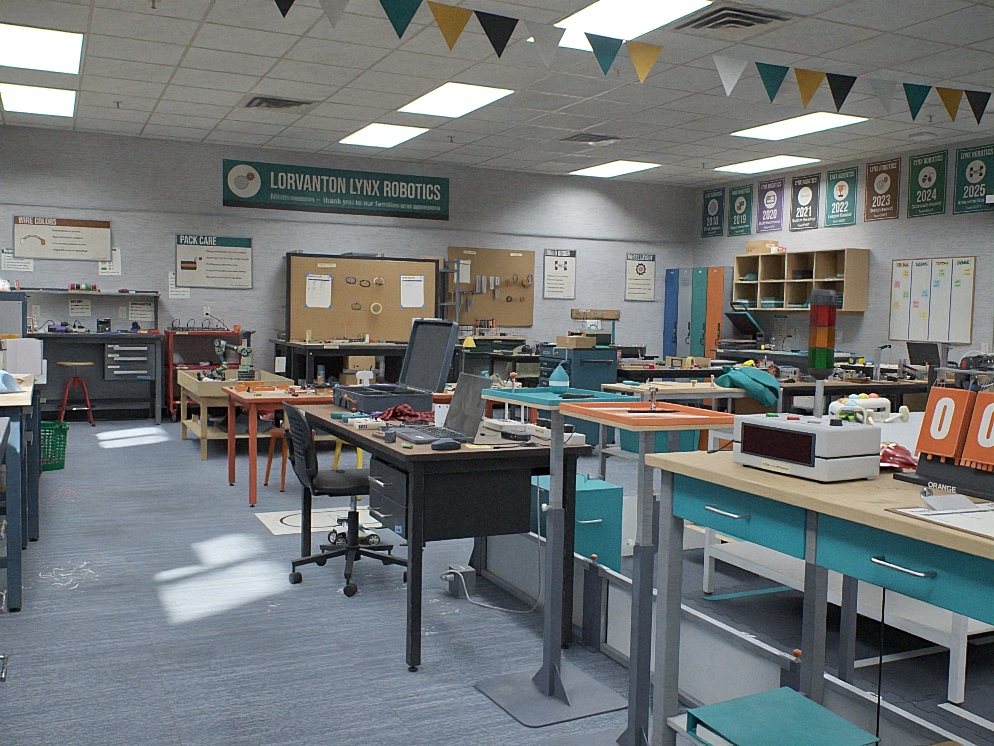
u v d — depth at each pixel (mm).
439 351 4433
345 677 3128
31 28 5920
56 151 9487
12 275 9398
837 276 10213
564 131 8989
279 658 3284
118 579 4175
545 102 7756
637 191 12394
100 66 6890
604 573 3385
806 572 2314
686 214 12745
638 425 2271
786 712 2060
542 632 3608
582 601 3577
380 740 2679
